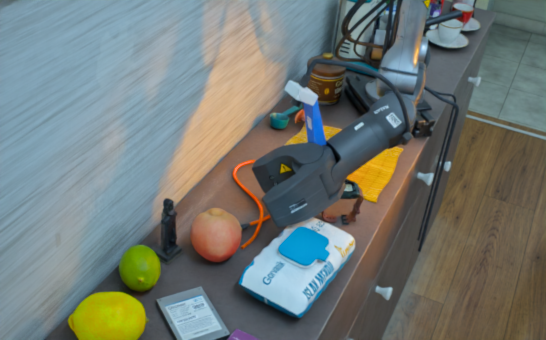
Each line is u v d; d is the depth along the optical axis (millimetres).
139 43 935
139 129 1006
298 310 974
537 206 2661
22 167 789
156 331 961
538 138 3086
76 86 836
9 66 720
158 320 977
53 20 761
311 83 1510
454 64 1758
